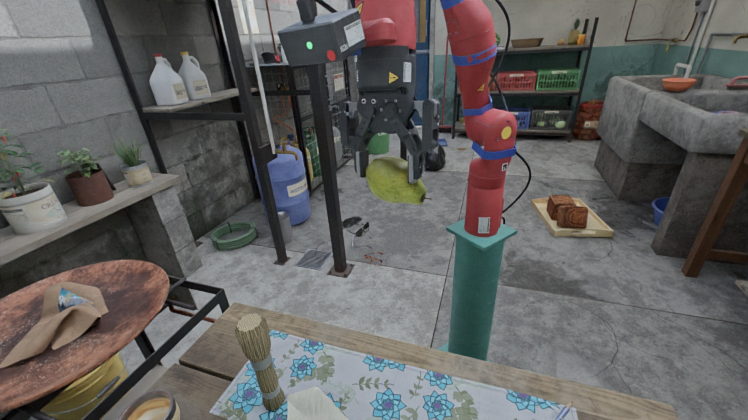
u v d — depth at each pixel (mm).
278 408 526
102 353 688
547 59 4205
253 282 2043
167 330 1732
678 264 1946
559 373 1381
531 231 2361
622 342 1496
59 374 652
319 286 1970
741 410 1208
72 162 1566
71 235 1758
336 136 3752
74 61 1692
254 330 444
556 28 4032
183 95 2070
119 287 893
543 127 4228
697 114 1704
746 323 1545
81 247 1808
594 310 1673
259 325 449
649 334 1525
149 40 2044
